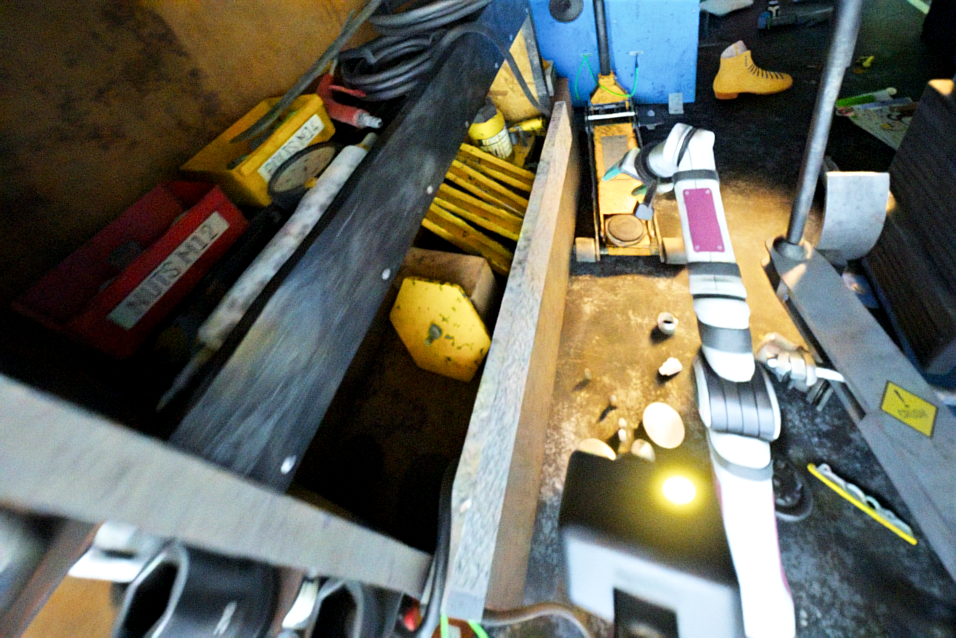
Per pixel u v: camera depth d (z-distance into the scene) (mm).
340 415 588
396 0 682
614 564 216
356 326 292
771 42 1739
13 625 145
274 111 429
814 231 1020
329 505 438
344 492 513
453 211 722
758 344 860
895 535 609
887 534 612
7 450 133
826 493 663
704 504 236
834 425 725
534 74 865
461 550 369
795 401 768
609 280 1081
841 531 628
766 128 1349
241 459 210
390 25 549
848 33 548
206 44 428
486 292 593
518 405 534
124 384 288
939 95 606
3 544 151
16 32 299
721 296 403
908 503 505
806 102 1390
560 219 1052
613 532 223
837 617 568
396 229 343
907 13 1616
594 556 221
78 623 318
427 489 474
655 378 868
